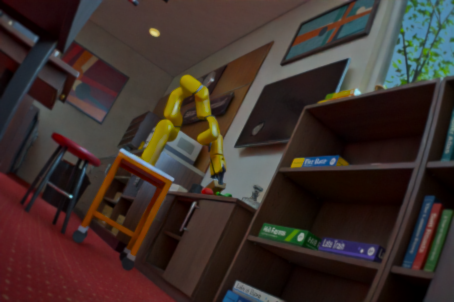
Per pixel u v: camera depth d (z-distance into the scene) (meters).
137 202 3.144
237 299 1.593
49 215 2.592
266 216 1.815
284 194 1.868
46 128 5.852
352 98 1.675
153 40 6.003
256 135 2.860
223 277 1.797
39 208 2.610
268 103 2.989
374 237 1.572
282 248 1.545
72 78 1.883
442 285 0.396
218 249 1.795
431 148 1.178
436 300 0.391
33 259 0.925
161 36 5.775
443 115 1.227
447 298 0.383
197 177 3.404
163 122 2.418
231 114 3.658
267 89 3.146
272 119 2.793
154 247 2.437
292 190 1.890
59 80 1.836
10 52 1.700
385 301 1.049
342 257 1.247
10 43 1.698
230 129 3.540
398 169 1.265
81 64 6.161
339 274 1.549
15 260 0.773
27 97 2.749
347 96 1.796
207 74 5.129
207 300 1.751
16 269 0.706
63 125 5.995
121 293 1.256
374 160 1.825
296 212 1.894
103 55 6.363
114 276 1.576
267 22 4.385
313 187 1.844
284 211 1.862
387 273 1.056
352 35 2.620
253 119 3.050
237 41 4.946
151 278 2.234
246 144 2.913
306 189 1.921
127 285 1.525
